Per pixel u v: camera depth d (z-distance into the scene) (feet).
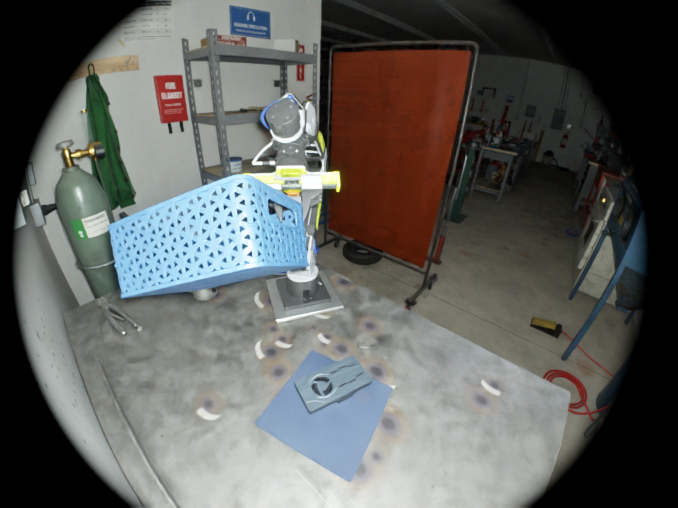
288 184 1.735
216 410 1.768
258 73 6.631
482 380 2.024
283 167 1.677
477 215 12.833
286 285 2.827
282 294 2.702
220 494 1.340
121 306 2.563
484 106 28.567
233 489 1.370
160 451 1.498
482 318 6.841
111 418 1.610
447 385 1.992
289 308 2.566
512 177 16.245
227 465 1.478
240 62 6.058
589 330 6.424
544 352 5.867
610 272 6.979
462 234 10.980
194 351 2.175
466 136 16.905
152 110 5.207
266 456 1.541
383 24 19.137
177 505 1.219
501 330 6.482
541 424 1.691
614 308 7.156
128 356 2.074
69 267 5.029
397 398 1.901
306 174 1.716
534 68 23.835
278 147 1.796
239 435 1.638
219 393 1.877
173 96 5.293
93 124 4.138
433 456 1.559
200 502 1.289
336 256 9.186
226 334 2.350
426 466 1.510
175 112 5.458
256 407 1.808
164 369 2.007
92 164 4.427
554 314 6.979
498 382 2.005
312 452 1.564
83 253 2.998
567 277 8.549
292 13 6.563
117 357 2.054
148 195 5.817
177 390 1.868
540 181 19.749
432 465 1.513
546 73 23.298
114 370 1.949
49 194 4.313
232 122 5.400
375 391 1.931
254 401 1.844
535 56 21.712
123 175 4.825
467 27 17.098
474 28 16.297
